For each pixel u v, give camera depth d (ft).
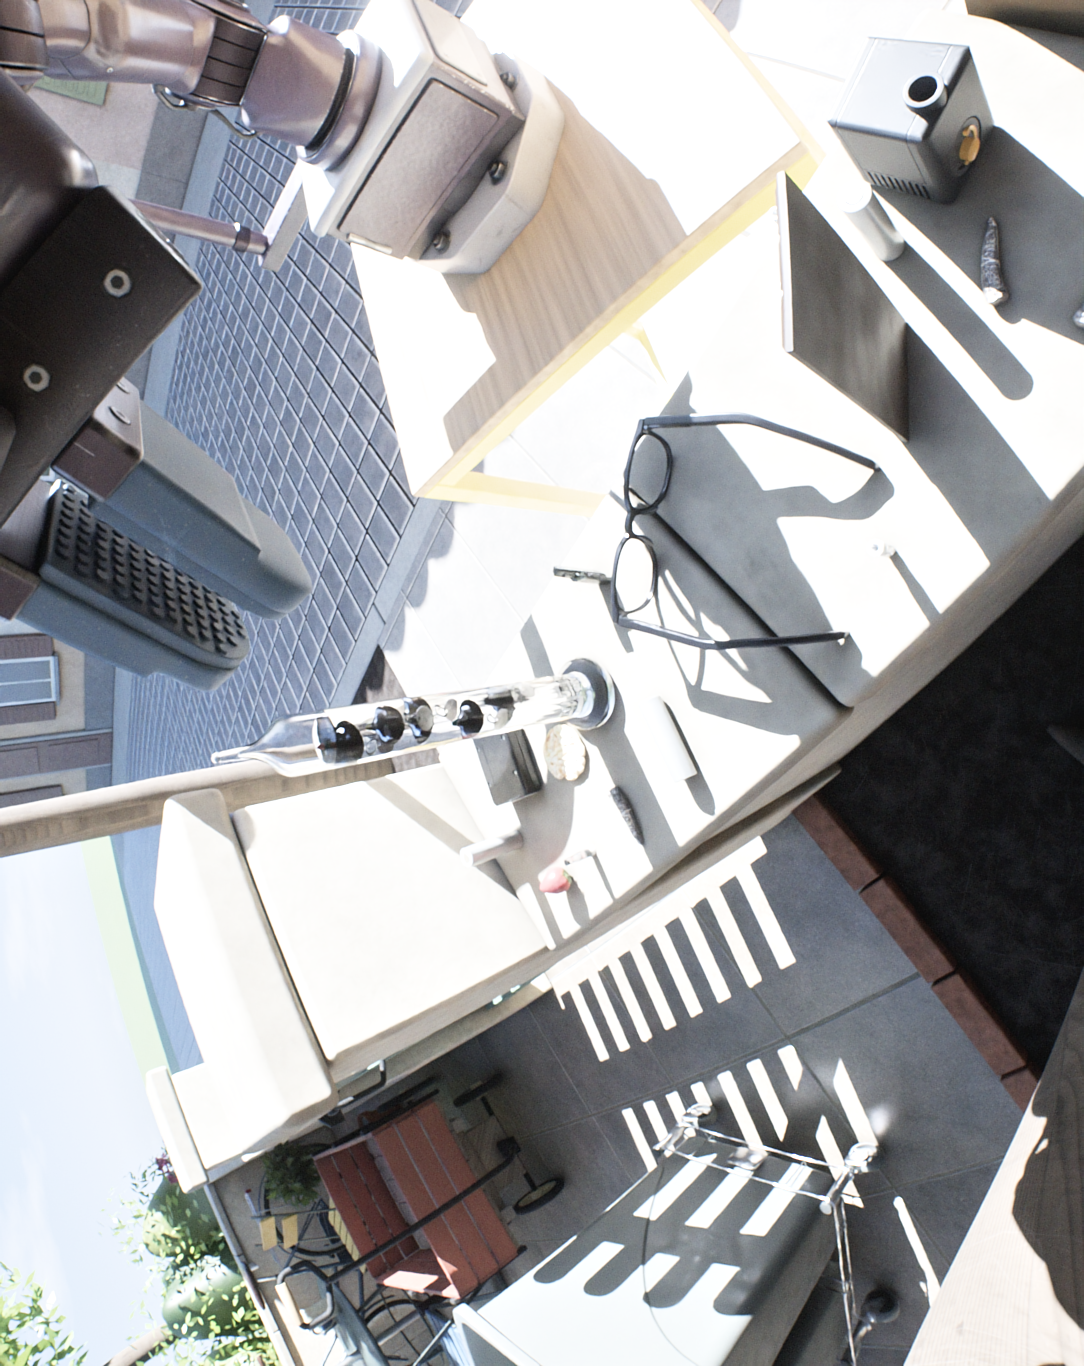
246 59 1.306
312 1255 9.401
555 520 5.846
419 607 7.662
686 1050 5.115
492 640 6.665
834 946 4.105
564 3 1.651
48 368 0.239
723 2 3.927
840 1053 4.066
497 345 2.024
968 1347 0.631
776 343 1.223
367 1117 8.980
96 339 0.243
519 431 6.114
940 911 3.370
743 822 2.904
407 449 2.466
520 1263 7.364
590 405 5.415
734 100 1.306
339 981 1.546
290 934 1.574
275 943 1.551
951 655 2.937
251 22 1.238
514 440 6.188
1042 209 0.820
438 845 2.016
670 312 3.817
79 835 5.832
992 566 0.975
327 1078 1.358
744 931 4.650
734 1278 3.002
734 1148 4.288
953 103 0.749
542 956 1.933
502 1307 3.092
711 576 1.416
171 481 0.323
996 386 0.930
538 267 1.855
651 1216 3.742
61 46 0.766
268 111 1.445
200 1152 3.849
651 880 1.644
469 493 2.580
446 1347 6.406
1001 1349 0.611
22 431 0.248
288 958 1.533
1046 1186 0.804
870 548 1.029
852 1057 3.996
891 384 0.961
